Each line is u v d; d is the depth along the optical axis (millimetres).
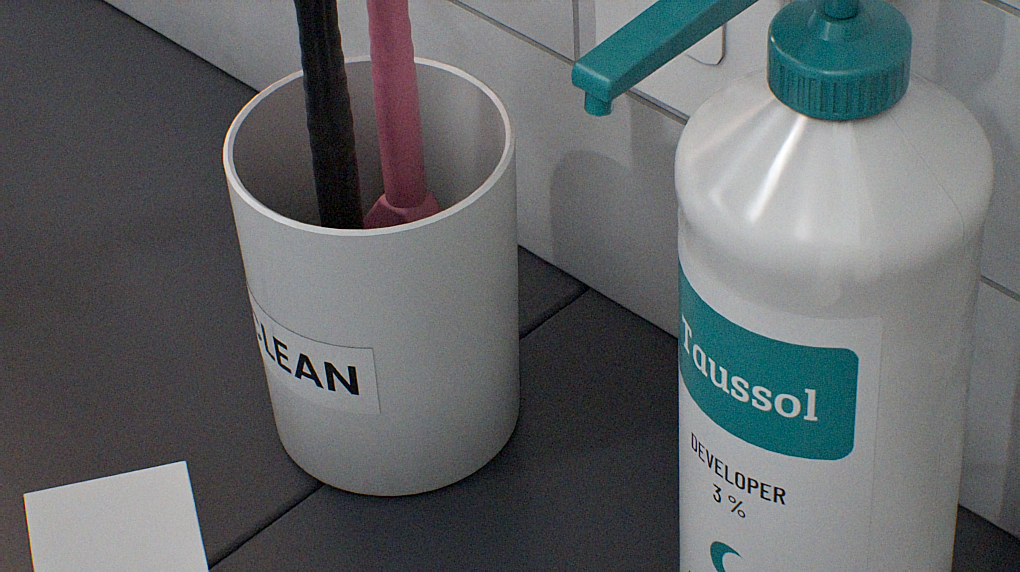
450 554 829
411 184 819
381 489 846
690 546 720
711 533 702
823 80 607
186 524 685
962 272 637
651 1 752
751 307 634
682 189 639
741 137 630
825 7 612
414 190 821
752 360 646
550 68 873
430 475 844
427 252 778
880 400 648
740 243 622
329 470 848
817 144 618
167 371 903
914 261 618
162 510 690
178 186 984
